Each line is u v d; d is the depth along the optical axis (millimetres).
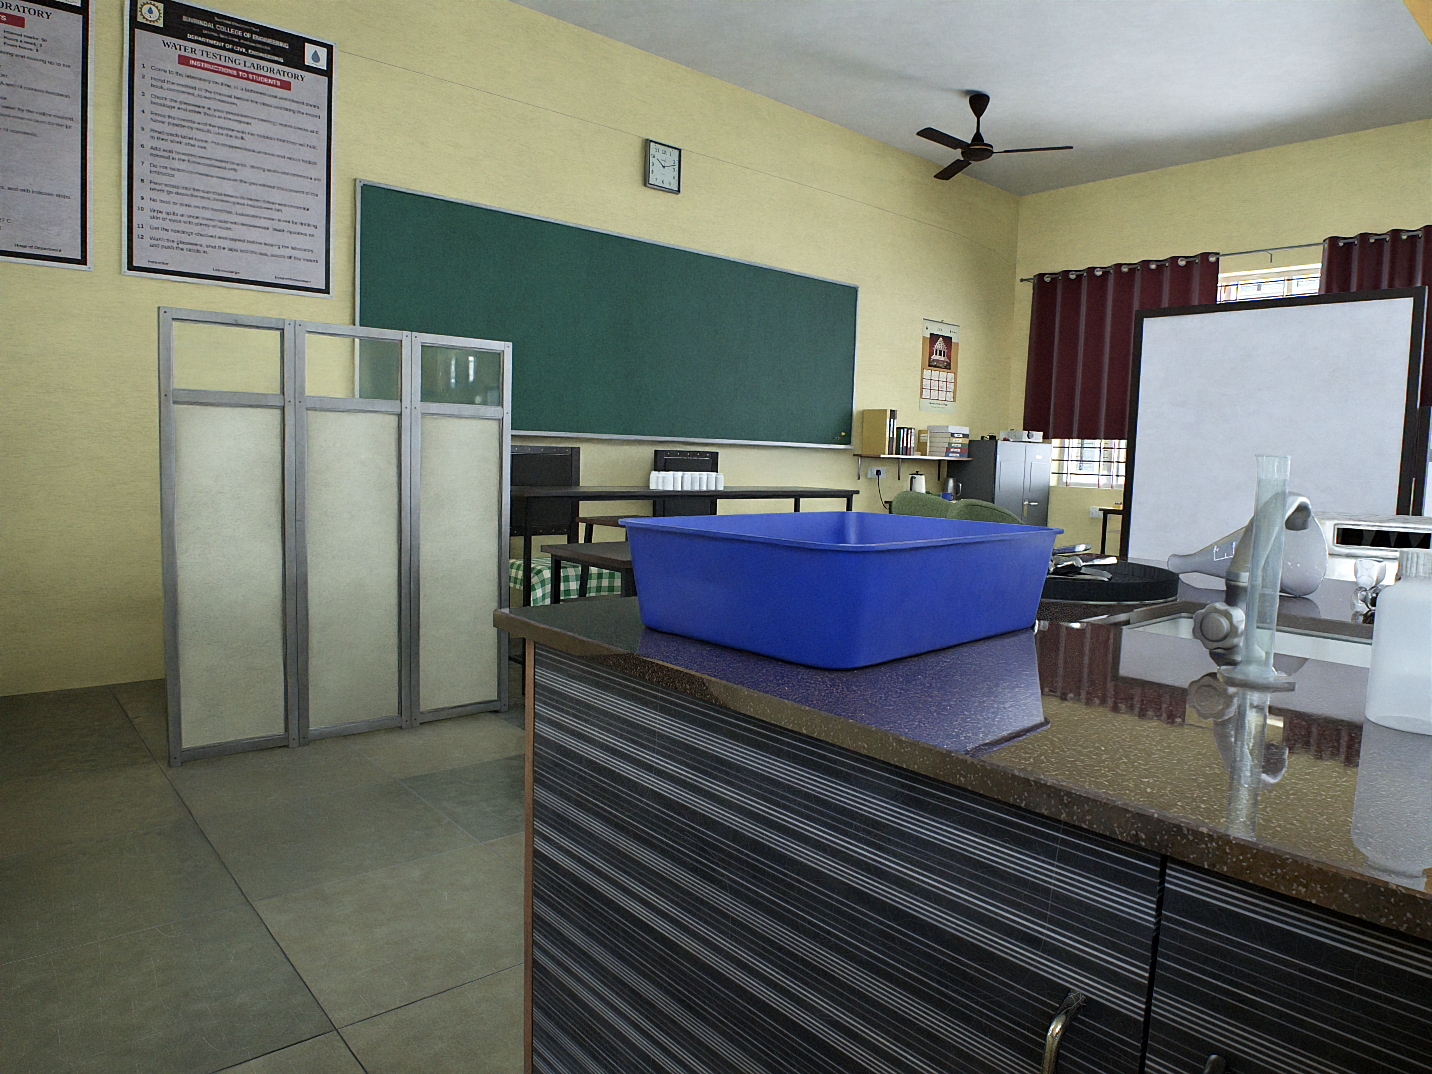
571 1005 986
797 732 711
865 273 6911
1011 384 8325
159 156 3860
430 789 2875
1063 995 545
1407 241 5913
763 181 6160
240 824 2544
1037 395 8014
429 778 2971
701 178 5815
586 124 5236
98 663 3898
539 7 4919
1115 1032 521
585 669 938
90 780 2813
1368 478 4402
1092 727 627
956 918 603
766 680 737
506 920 2084
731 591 835
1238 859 440
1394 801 492
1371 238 6047
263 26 4073
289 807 2682
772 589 798
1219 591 1355
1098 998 528
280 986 1782
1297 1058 446
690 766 813
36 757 2989
